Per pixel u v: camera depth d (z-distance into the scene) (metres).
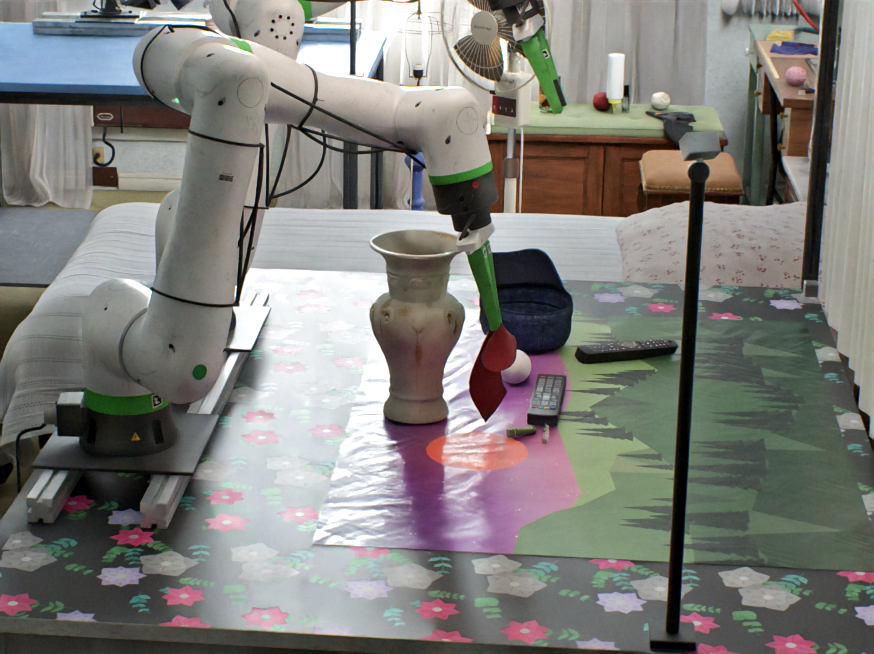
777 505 3.171
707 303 4.136
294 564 2.962
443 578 2.921
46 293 4.905
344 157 5.805
